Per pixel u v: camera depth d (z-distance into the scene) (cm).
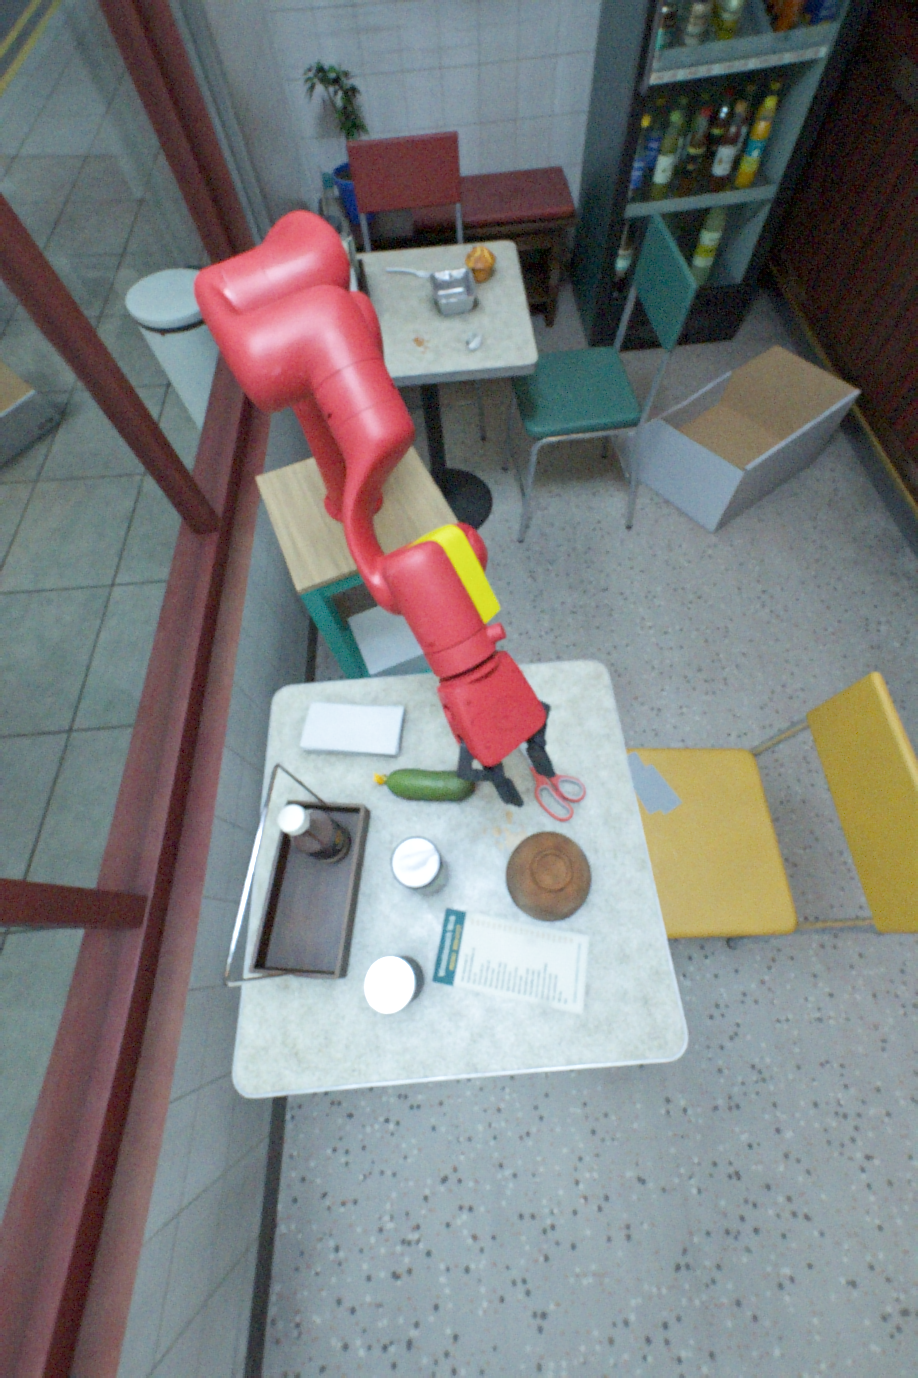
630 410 164.4
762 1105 124.5
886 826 79.5
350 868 80.5
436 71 216.6
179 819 103.5
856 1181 118.6
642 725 168.4
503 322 143.9
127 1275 76.6
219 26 153.5
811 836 150.9
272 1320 113.1
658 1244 115.2
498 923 76.7
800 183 236.0
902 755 77.1
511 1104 126.2
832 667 174.7
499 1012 71.7
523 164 241.4
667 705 171.1
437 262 158.8
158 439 109.4
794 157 197.2
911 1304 111.0
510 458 225.5
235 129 140.3
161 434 110.7
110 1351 73.7
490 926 76.5
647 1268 113.7
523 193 229.8
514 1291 113.0
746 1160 120.4
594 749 88.1
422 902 78.4
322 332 51.2
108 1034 84.0
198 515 126.2
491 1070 68.8
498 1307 112.2
